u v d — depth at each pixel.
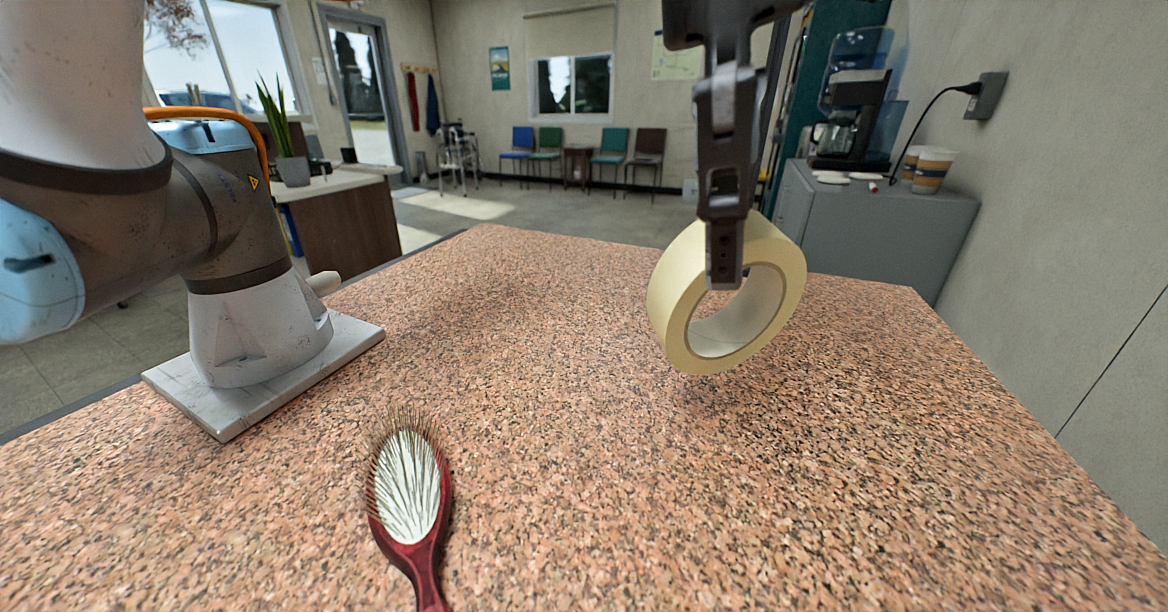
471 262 0.661
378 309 0.510
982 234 0.999
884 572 0.216
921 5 1.662
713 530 0.239
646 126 5.294
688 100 4.919
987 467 0.276
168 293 2.711
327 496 0.263
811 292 0.537
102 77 0.191
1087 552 0.223
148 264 0.246
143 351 2.057
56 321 0.205
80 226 0.203
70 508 0.256
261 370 0.350
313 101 4.826
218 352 0.337
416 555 0.213
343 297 0.544
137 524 0.246
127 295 0.245
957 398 0.341
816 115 2.397
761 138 0.526
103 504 0.259
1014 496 0.255
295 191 1.862
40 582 0.216
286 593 0.210
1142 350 0.585
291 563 0.224
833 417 0.323
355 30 5.326
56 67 0.177
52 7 0.168
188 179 0.276
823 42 2.257
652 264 0.642
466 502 0.258
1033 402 0.757
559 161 6.161
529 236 0.790
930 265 1.125
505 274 0.612
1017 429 0.307
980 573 0.214
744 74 0.149
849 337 0.433
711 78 0.156
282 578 0.217
